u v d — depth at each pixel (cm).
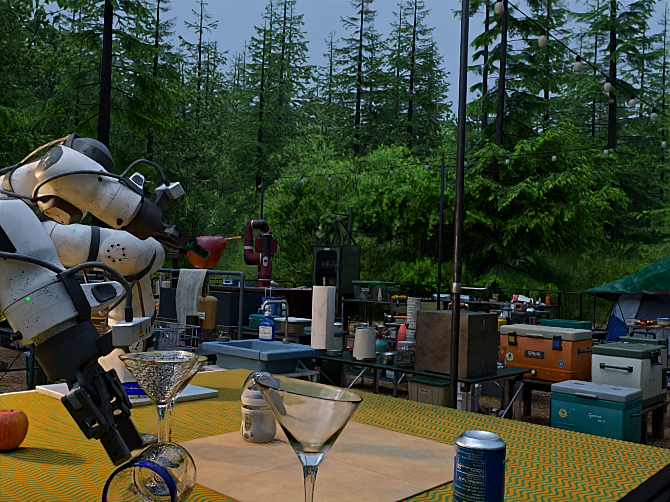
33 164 137.2
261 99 2758.7
